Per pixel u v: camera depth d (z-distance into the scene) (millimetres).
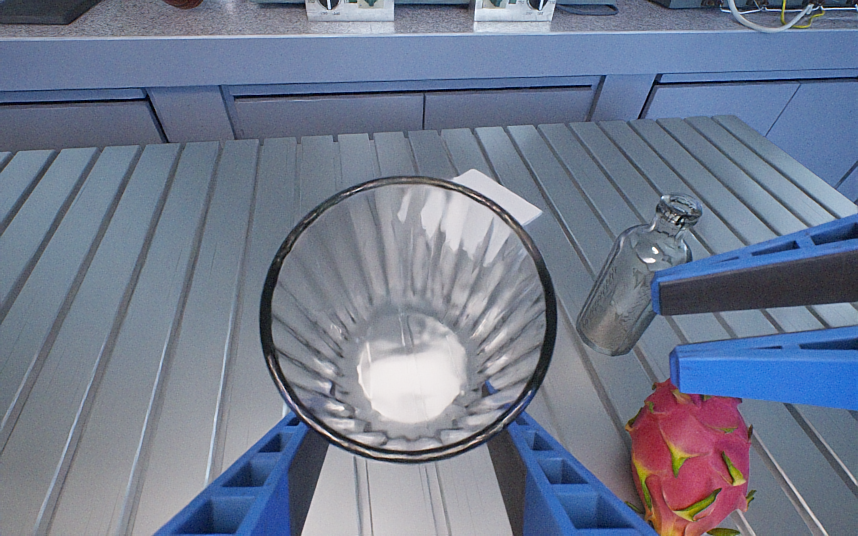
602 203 564
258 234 495
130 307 417
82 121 804
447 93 890
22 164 564
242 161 592
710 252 518
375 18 795
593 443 348
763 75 975
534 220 534
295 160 607
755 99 1019
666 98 977
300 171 602
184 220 505
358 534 298
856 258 108
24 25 711
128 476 315
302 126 883
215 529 84
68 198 526
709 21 891
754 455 347
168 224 499
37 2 741
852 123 1125
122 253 465
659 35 842
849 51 938
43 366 371
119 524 295
